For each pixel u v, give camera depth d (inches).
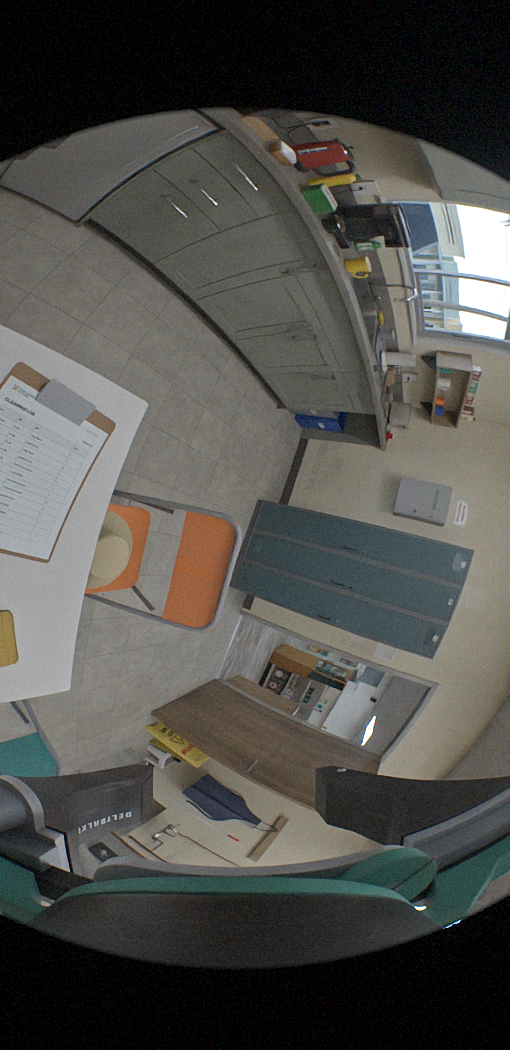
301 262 26.35
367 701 293.99
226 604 100.38
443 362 51.06
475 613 67.64
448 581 61.27
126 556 33.15
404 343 55.73
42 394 12.63
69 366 13.53
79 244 20.53
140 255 29.29
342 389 64.04
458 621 70.28
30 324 24.86
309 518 84.88
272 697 118.49
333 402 73.03
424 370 63.31
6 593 14.74
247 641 129.08
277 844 51.32
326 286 30.67
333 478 100.37
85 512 18.65
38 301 23.36
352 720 296.78
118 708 66.63
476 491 72.44
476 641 65.47
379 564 72.06
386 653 80.70
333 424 93.36
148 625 69.23
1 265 14.17
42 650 17.78
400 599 67.44
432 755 61.22
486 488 70.49
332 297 33.03
